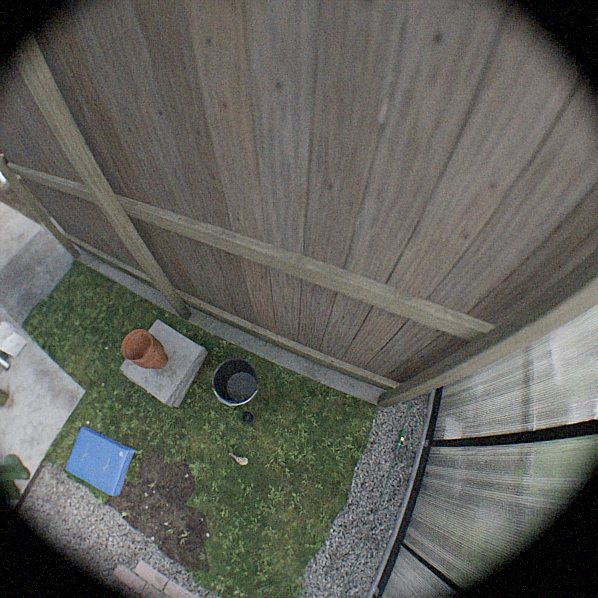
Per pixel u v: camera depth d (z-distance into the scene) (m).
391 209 0.575
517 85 0.279
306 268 0.839
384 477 1.333
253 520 1.204
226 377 1.643
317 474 1.360
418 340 0.966
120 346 1.803
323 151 0.533
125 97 0.604
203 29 0.398
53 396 1.537
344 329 1.157
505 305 0.626
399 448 1.399
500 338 0.599
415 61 0.326
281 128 0.528
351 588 0.966
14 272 2.207
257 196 0.730
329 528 1.177
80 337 1.828
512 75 0.272
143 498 1.231
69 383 1.607
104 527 1.095
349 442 1.460
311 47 0.371
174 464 1.367
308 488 1.313
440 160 0.436
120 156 0.836
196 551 1.080
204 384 1.671
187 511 1.212
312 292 1.021
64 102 0.642
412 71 0.340
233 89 0.490
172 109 0.589
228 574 1.015
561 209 0.374
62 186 1.198
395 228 0.612
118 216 1.058
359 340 1.182
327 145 0.518
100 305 1.989
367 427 1.514
